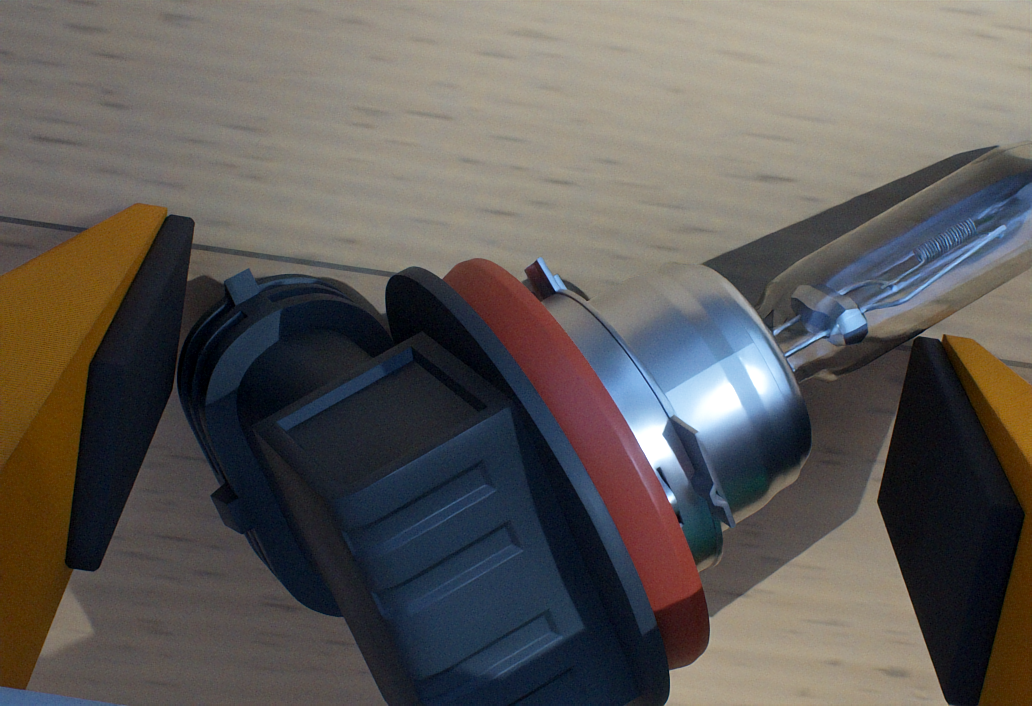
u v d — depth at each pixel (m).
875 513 0.188
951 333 0.181
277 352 0.169
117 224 0.167
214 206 0.177
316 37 0.171
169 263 0.163
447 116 0.173
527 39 0.171
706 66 0.172
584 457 0.149
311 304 0.171
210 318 0.175
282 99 0.173
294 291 0.174
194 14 0.170
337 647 0.194
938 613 0.155
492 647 0.153
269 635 0.193
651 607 0.152
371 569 0.148
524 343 0.151
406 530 0.148
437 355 0.158
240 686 0.195
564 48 0.171
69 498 0.145
